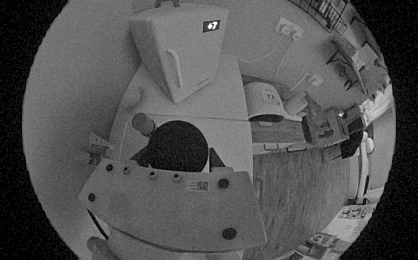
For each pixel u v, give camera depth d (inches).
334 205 25.73
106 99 10.12
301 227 24.90
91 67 6.04
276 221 29.02
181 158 3.88
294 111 16.64
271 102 15.61
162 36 4.92
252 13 9.87
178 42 6.15
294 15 7.26
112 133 10.78
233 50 17.86
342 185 31.83
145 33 5.09
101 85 8.63
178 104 13.07
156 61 7.38
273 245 22.44
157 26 4.08
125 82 13.75
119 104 13.22
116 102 12.42
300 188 35.20
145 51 8.00
